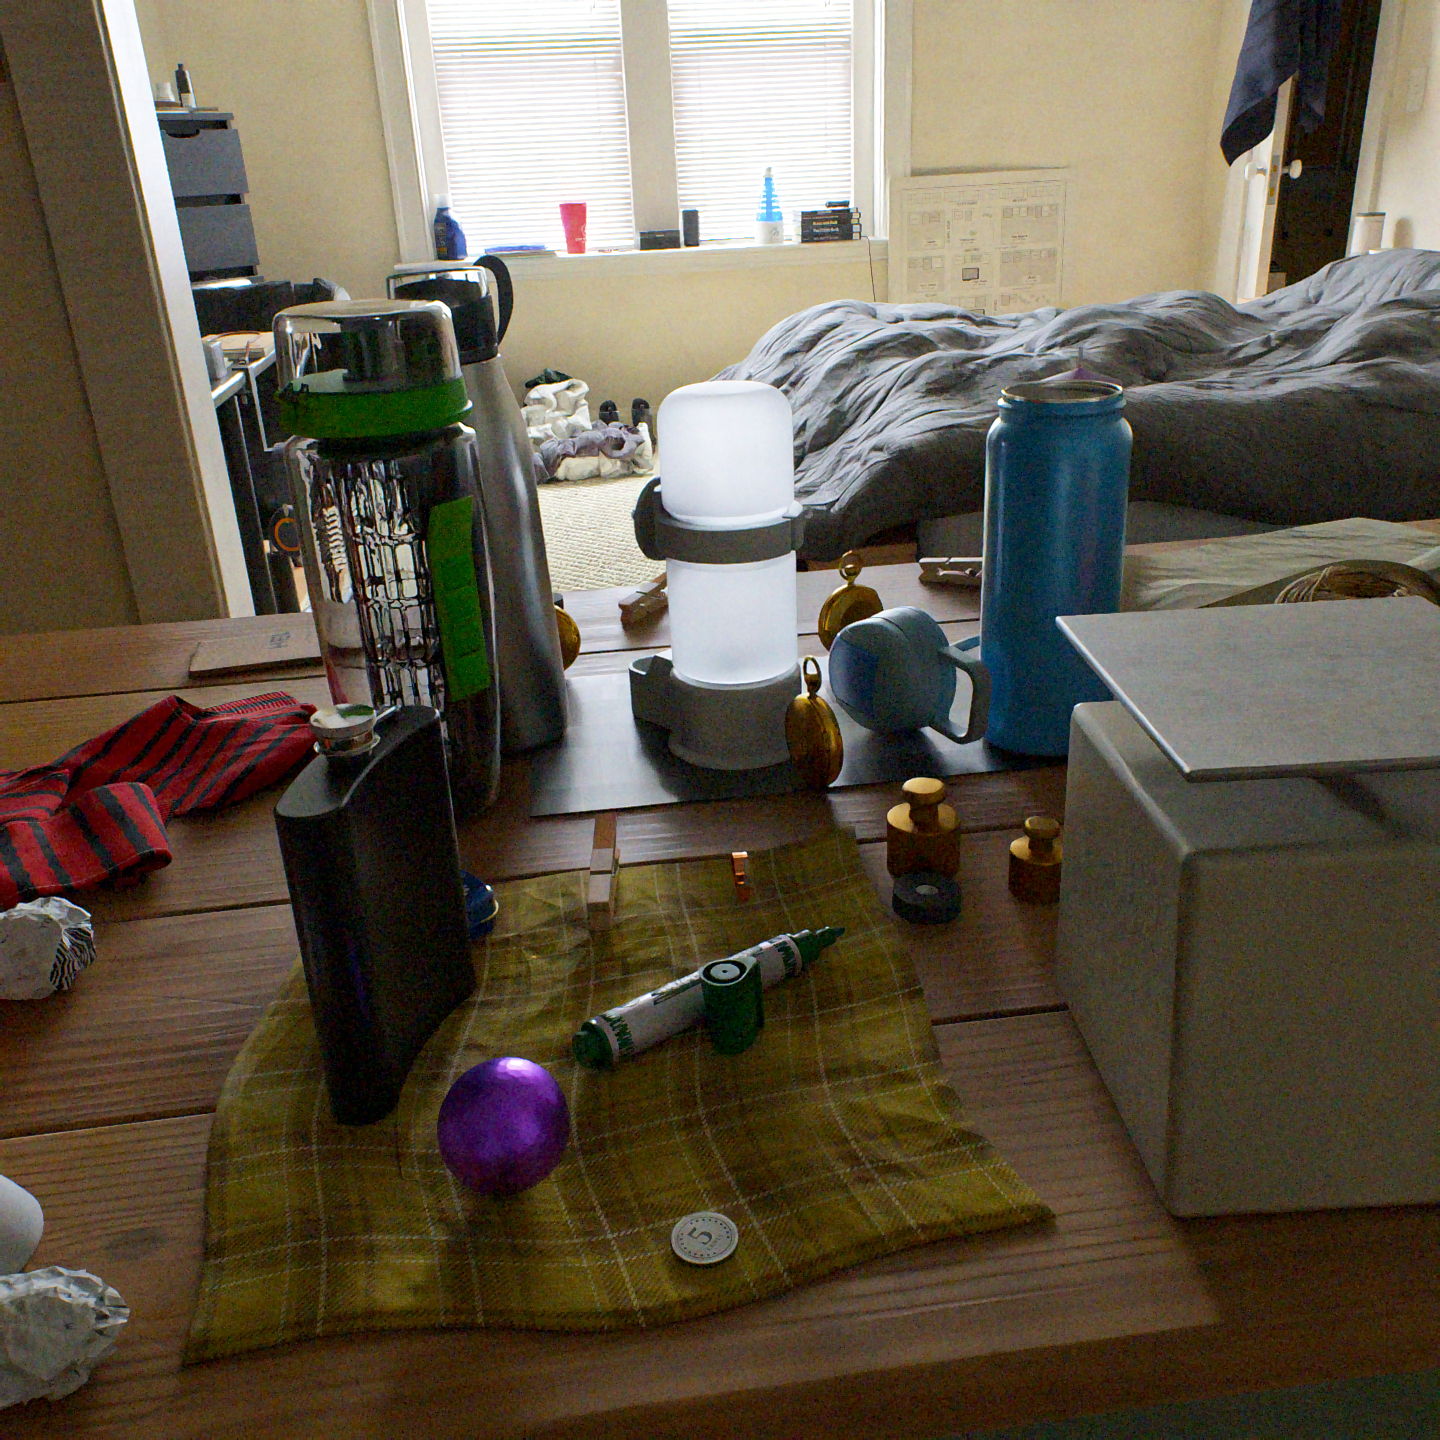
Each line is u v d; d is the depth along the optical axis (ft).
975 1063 1.610
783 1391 1.205
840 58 16.447
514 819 2.256
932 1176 1.429
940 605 3.192
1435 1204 1.377
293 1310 1.303
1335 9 13.279
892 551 7.710
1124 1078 1.451
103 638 3.233
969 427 7.536
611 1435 1.195
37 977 1.796
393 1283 1.329
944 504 7.522
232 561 6.486
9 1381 1.196
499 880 2.077
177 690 2.890
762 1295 1.295
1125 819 1.394
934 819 1.996
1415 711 1.262
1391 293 10.412
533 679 2.450
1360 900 1.245
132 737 2.541
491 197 16.519
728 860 2.079
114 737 2.534
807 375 9.462
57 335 5.798
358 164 15.884
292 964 1.877
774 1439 1.224
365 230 16.165
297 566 12.551
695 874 2.044
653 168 16.587
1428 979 1.272
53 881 2.049
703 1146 1.494
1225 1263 1.315
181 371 5.923
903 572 3.448
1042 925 1.884
